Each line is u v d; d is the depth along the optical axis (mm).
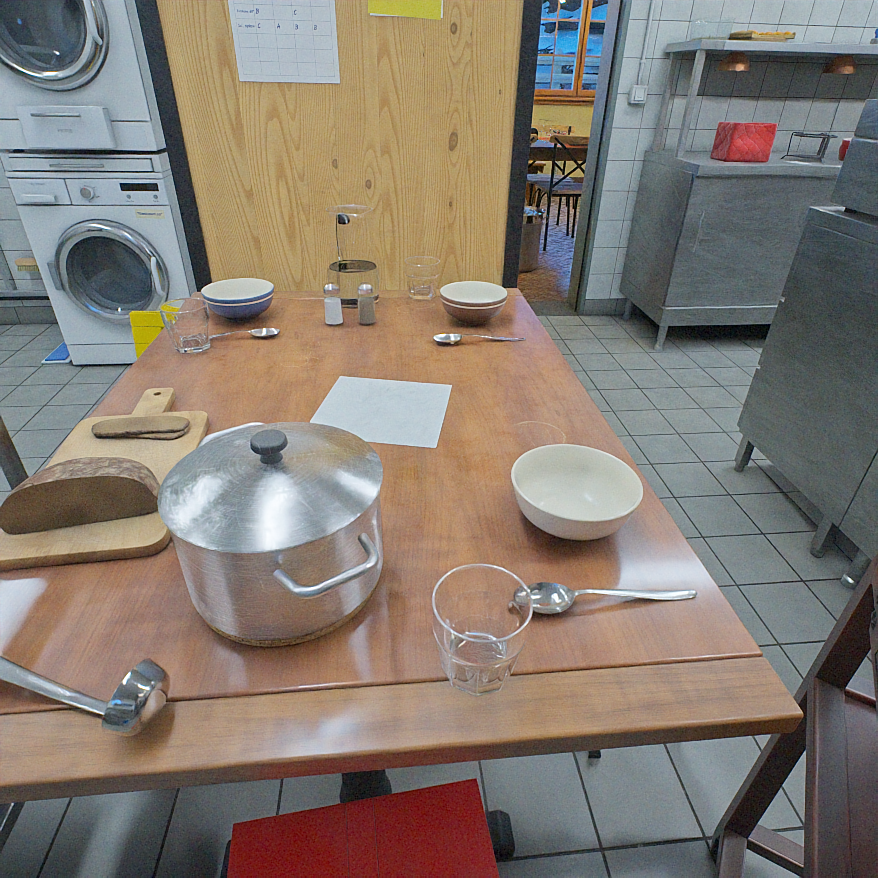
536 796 1120
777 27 2754
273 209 1346
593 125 3095
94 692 482
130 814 1079
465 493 725
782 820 1092
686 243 2696
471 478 753
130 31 2055
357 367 1034
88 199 2323
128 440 785
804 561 1692
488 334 1182
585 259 3292
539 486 707
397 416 885
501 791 1127
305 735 454
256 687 489
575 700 485
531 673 509
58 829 1057
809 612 1528
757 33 2555
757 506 1909
